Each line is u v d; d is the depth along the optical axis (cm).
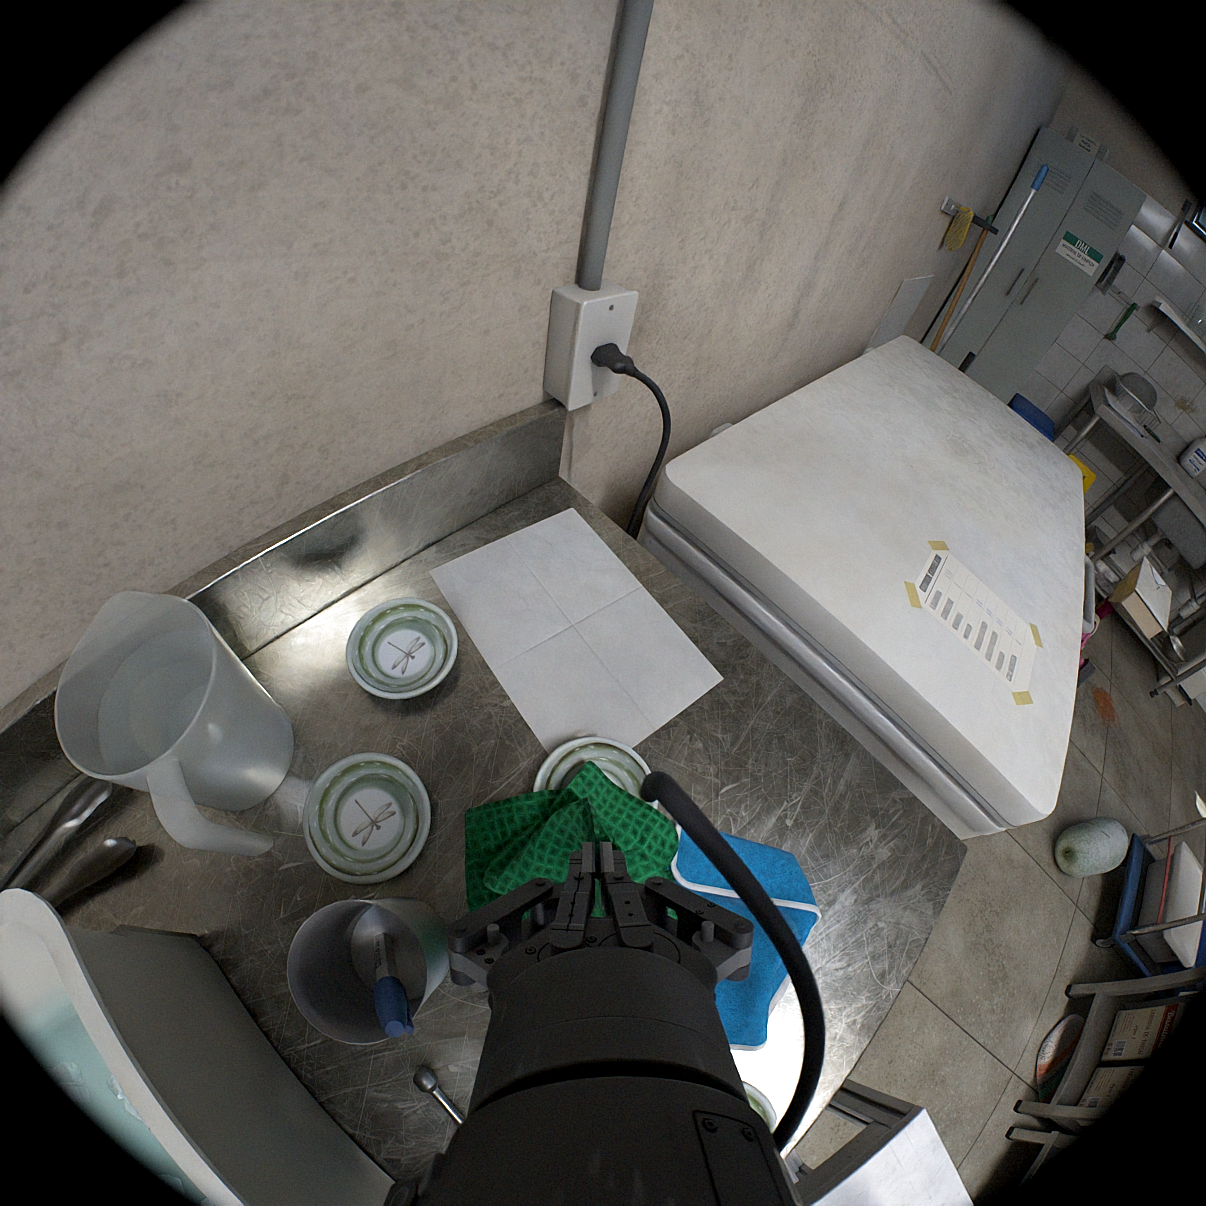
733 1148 5.8
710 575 61.0
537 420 46.1
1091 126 98.7
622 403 60.8
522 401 47.2
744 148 39.6
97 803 27.3
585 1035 8.9
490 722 38.4
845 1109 38.2
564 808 29.5
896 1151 27.5
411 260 28.2
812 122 41.9
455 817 33.7
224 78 12.2
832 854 36.0
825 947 31.5
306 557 36.0
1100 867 104.3
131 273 16.1
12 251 10.0
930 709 45.7
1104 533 197.6
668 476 58.2
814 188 53.0
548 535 50.4
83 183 10.9
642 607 47.2
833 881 34.7
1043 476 84.2
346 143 19.4
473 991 27.1
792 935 8.4
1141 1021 61.2
